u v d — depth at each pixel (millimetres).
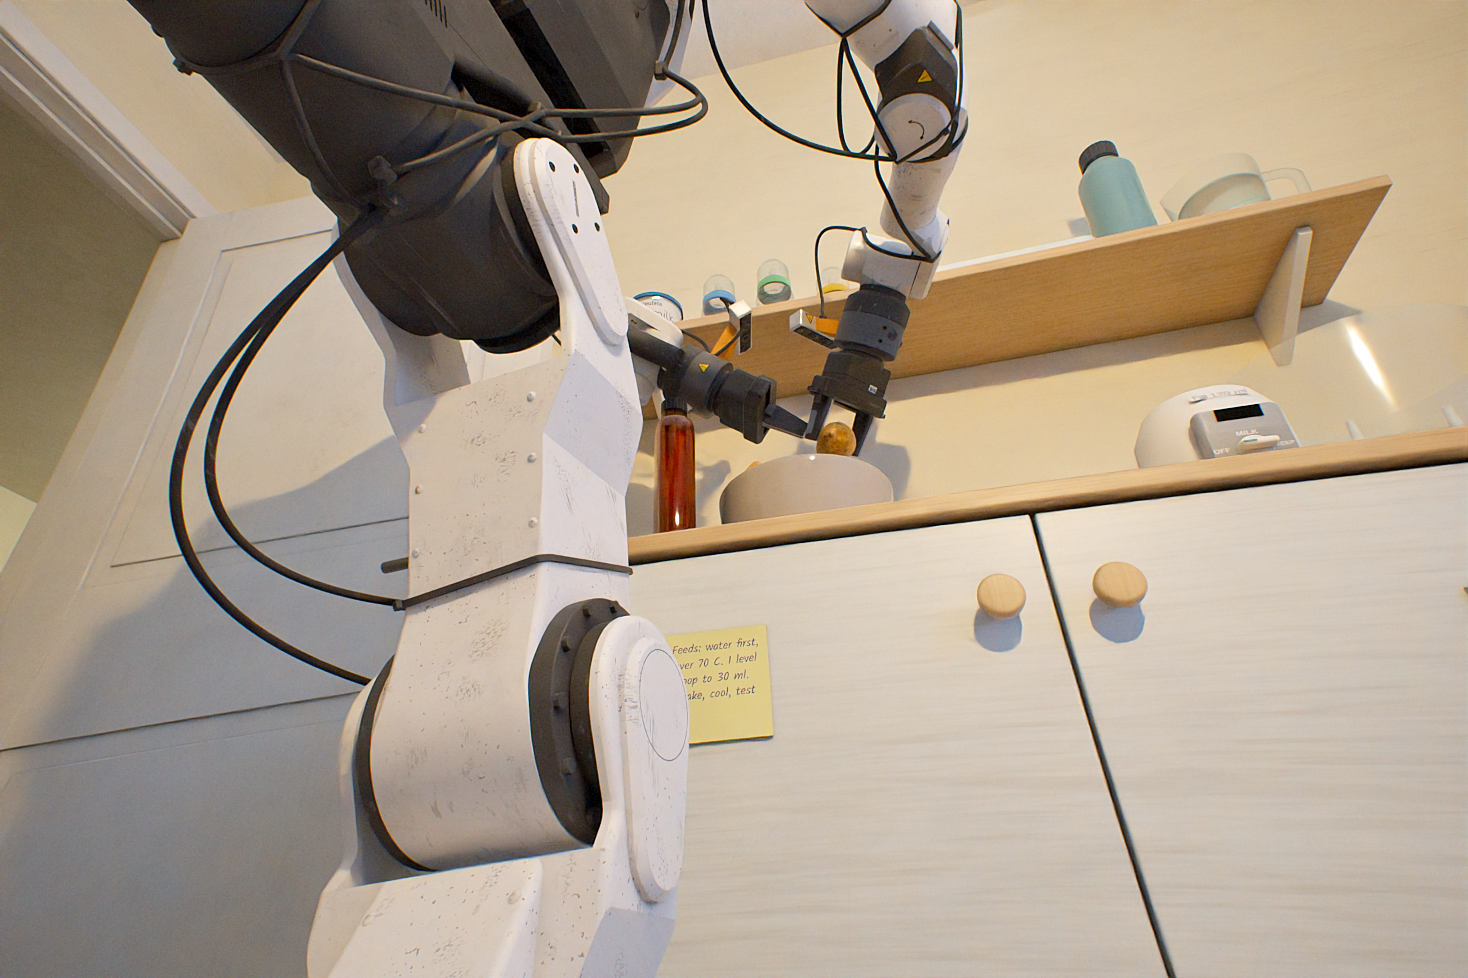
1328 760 638
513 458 548
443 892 457
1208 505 749
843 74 1936
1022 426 1370
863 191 1734
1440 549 696
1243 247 1259
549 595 508
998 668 714
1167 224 1235
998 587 718
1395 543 704
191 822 1159
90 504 1524
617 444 617
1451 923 584
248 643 1286
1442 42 1578
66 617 1400
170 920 1098
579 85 672
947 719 702
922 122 897
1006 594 714
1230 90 1638
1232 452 809
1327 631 680
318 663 556
